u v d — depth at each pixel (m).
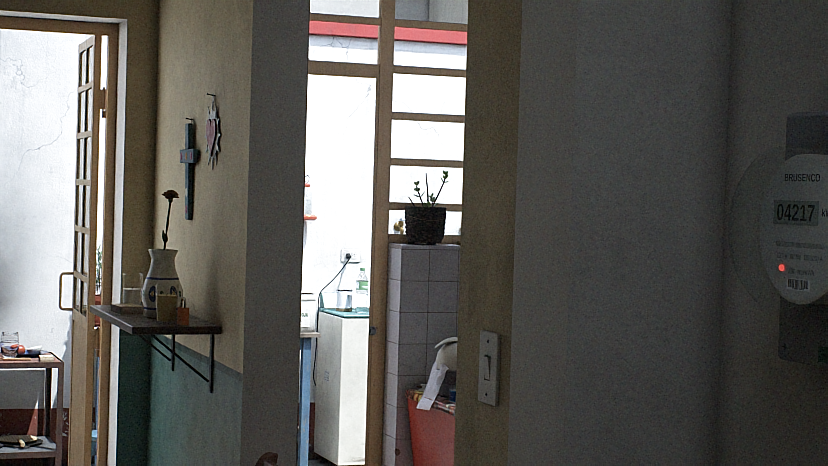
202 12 4.364
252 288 3.863
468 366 2.503
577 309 1.732
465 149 2.533
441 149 8.821
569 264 1.726
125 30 4.949
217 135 4.139
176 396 4.588
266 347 3.882
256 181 3.857
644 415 1.767
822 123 1.547
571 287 1.728
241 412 3.866
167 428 4.700
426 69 5.444
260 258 3.868
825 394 1.608
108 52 5.068
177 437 4.563
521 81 1.856
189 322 4.159
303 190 3.902
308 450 8.598
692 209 1.780
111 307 4.420
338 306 8.362
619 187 1.745
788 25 1.683
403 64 8.720
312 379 8.592
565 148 1.741
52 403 8.084
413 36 8.704
